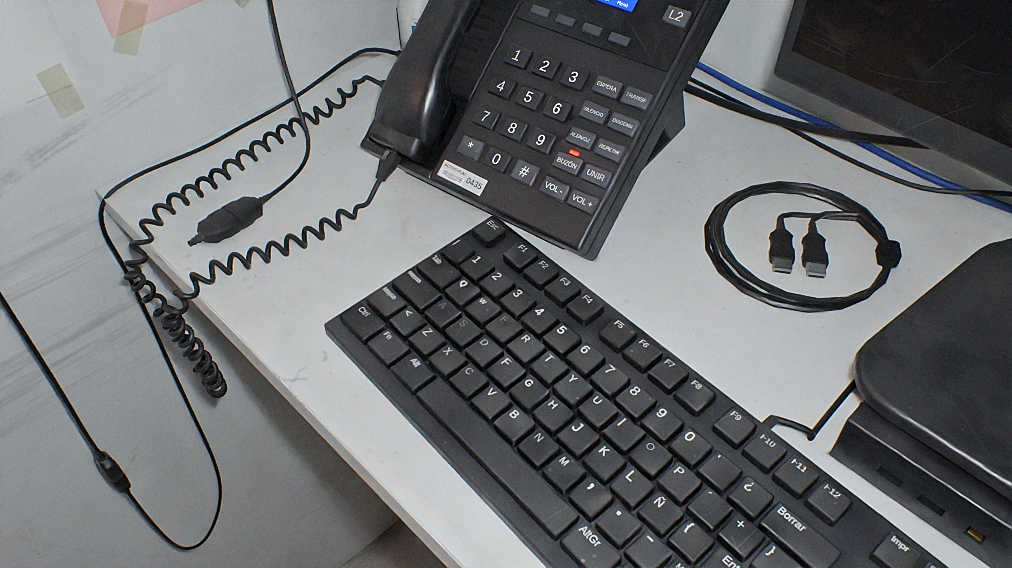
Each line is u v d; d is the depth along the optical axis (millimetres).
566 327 480
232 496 912
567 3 546
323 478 1023
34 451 690
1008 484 381
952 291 462
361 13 690
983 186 592
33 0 508
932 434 399
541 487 416
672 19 515
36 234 591
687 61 525
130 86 582
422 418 453
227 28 611
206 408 809
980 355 431
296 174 606
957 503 394
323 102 677
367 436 458
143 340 710
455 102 565
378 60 720
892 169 615
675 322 513
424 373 465
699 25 514
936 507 410
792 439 455
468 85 568
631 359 465
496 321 486
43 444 693
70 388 682
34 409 668
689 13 511
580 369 461
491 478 427
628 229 571
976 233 567
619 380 455
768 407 470
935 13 378
